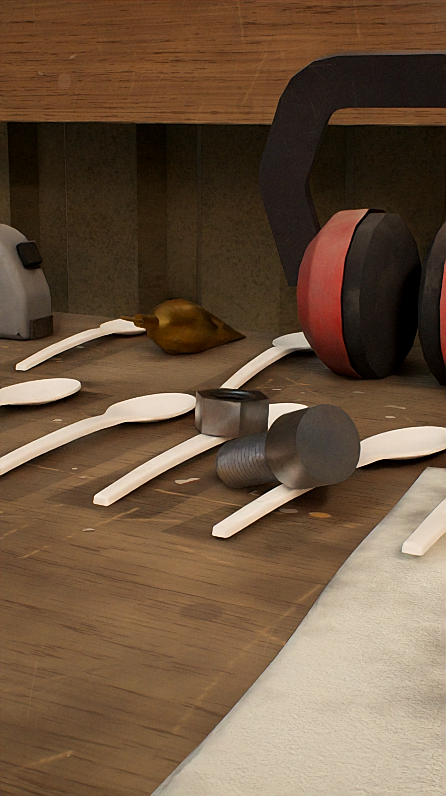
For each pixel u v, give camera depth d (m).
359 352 0.701
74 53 0.917
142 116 0.900
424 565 0.429
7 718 0.327
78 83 0.921
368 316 0.689
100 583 0.419
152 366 0.766
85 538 0.462
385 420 0.636
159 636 0.377
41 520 0.482
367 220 0.700
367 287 0.684
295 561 0.439
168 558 0.442
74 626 0.384
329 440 0.472
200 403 0.566
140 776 0.299
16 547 0.453
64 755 0.308
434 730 0.316
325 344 0.706
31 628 0.383
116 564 0.436
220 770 0.296
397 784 0.291
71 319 0.932
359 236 0.691
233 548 0.452
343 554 0.446
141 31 0.887
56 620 0.389
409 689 0.338
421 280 0.672
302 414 0.469
